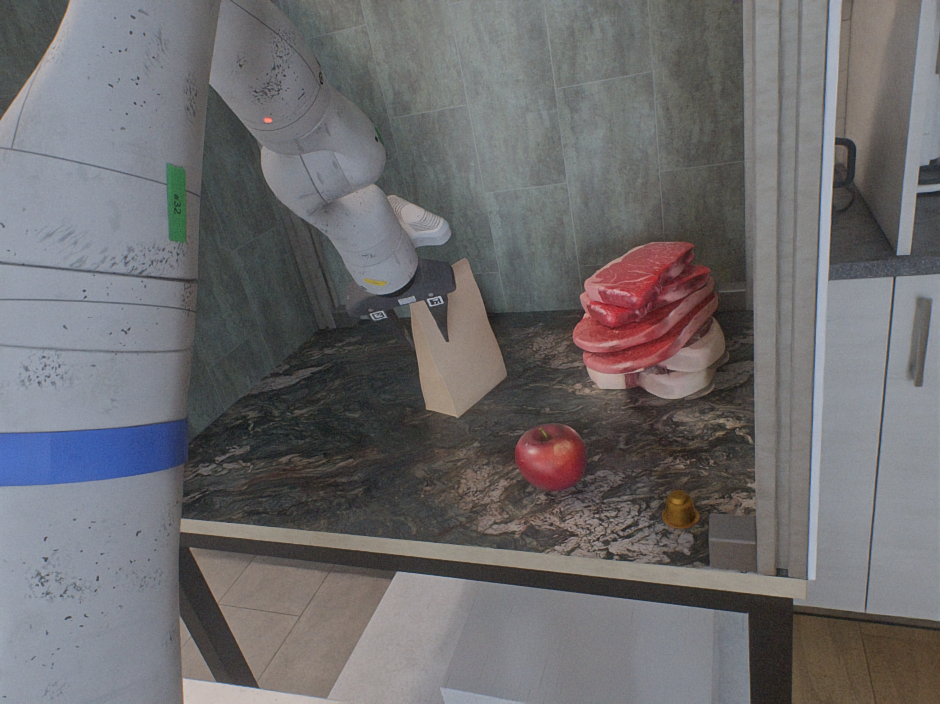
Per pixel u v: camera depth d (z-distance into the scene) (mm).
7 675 252
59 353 249
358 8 1063
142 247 263
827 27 389
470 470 823
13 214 243
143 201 262
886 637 1475
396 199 742
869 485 1274
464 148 1116
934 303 1082
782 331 492
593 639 1074
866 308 1119
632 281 856
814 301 465
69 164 245
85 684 266
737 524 606
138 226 261
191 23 274
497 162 1109
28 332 246
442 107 1095
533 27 992
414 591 1558
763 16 396
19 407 248
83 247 249
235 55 404
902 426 1197
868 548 1341
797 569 580
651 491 722
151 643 288
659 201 1053
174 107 270
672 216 1058
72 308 249
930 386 1148
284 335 1258
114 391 261
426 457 868
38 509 253
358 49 1095
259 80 422
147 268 265
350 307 771
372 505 800
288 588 1989
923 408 1170
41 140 242
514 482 784
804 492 541
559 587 703
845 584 1400
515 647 1090
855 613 1514
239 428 1045
